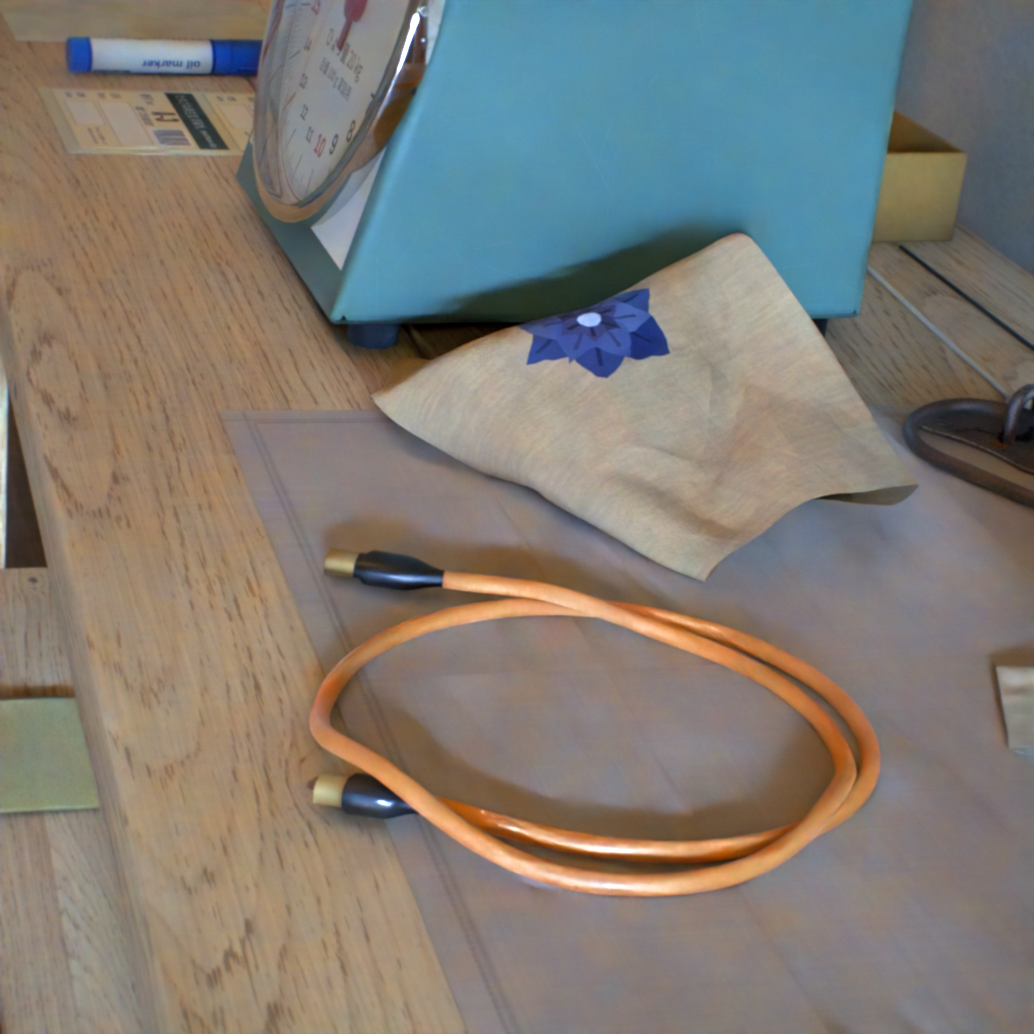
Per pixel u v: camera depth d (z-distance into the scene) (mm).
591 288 1038
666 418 889
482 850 659
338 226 1025
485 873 664
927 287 1181
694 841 678
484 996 612
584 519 872
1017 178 1255
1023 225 1249
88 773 1744
